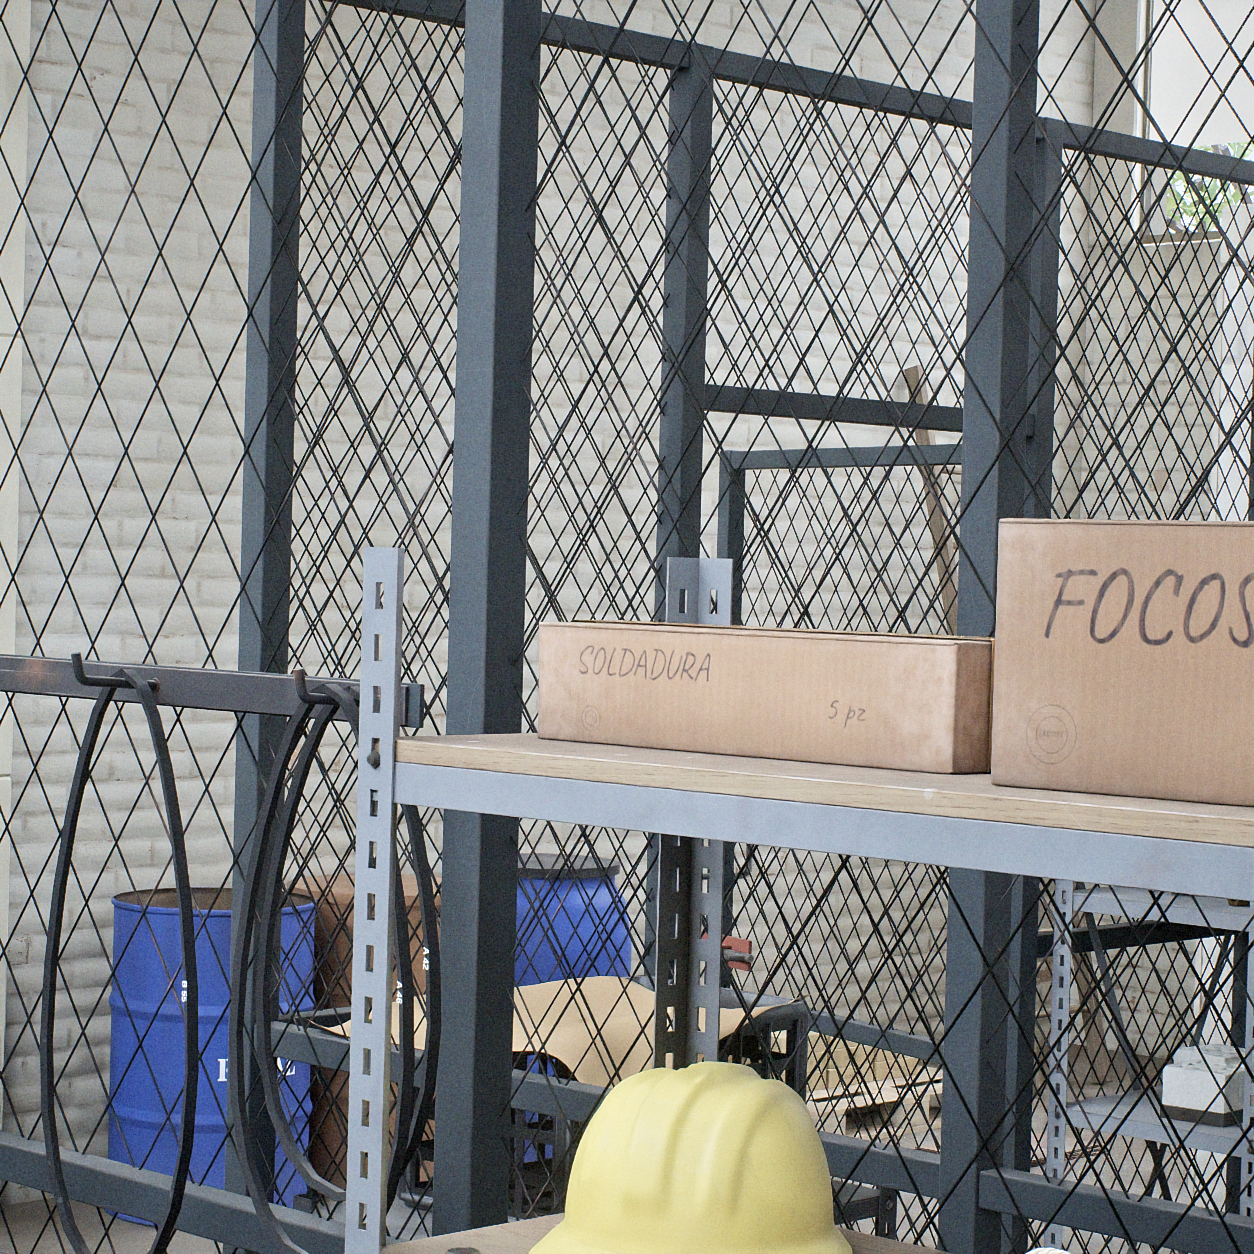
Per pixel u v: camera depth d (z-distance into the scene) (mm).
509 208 2664
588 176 9980
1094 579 1836
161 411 8769
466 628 2678
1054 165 5268
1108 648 1830
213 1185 8255
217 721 8961
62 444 8527
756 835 1937
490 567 2663
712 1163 2135
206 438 8892
